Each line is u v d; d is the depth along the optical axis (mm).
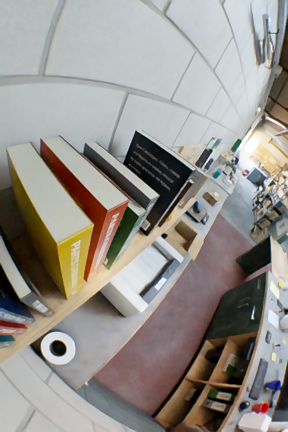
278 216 3611
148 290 680
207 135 1112
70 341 515
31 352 423
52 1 66
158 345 1396
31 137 242
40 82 177
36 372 308
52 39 127
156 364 1232
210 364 1257
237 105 1135
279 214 3767
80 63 196
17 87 153
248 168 8179
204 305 1931
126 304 655
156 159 418
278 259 1791
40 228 161
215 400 710
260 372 623
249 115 2186
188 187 477
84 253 202
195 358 1339
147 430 366
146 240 554
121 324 737
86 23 132
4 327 144
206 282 2217
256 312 1174
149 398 928
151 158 426
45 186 170
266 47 442
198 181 646
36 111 212
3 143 201
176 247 1103
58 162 217
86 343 604
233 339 1203
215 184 2522
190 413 607
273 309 1127
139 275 763
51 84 193
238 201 4892
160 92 410
